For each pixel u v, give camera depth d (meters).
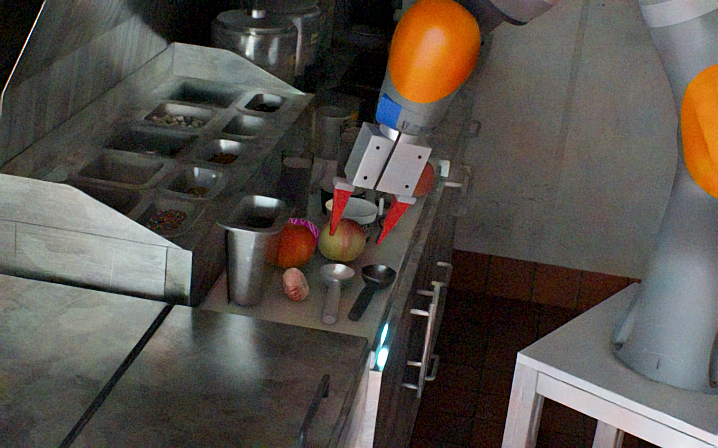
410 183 1.984
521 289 4.430
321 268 2.177
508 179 4.305
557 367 1.909
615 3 4.041
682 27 1.751
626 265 4.345
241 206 2.102
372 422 2.053
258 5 2.948
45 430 1.629
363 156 1.935
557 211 4.317
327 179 2.518
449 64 1.842
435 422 3.608
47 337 1.859
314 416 1.674
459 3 1.937
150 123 2.546
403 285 2.338
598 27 4.077
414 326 2.620
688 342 1.878
